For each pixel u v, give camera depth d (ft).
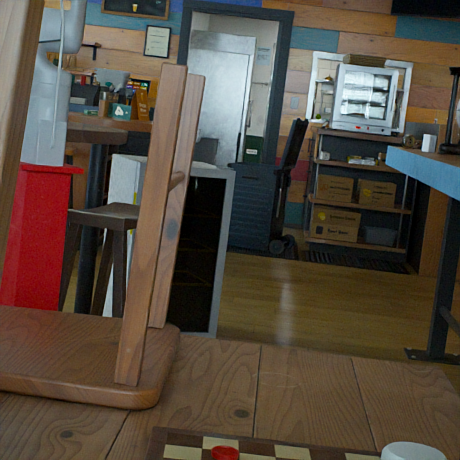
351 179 27.572
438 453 2.008
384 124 27.221
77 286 14.188
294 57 32.181
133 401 4.182
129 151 30.707
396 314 19.945
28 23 1.548
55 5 32.482
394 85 26.953
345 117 27.266
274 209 26.181
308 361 5.399
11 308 5.422
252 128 49.337
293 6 32.011
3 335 4.829
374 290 22.502
